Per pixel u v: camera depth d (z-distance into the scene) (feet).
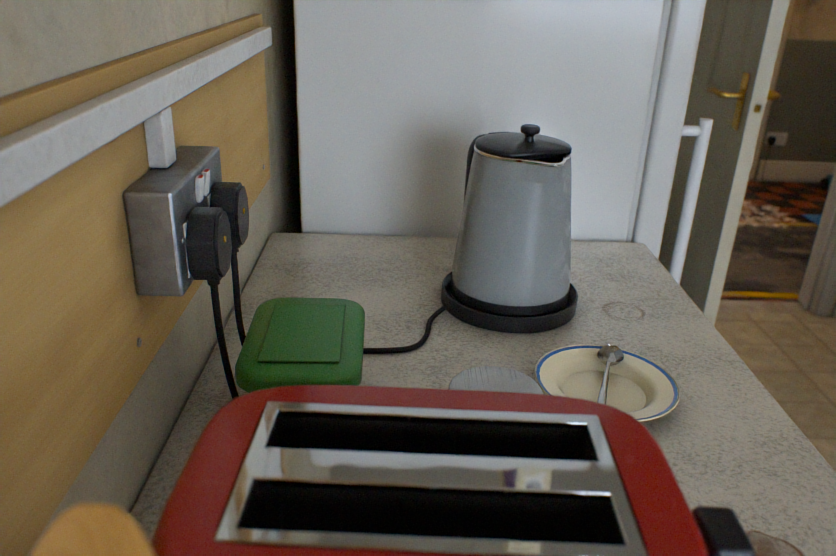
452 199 3.845
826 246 9.622
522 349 2.752
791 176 16.192
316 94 3.608
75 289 1.474
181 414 2.289
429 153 3.739
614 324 2.972
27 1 1.333
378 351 2.676
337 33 3.487
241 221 2.074
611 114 3.663
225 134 2.680
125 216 1.731
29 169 1.180
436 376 2.551
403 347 2.694
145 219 1.727
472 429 1.263
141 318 1.857
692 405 2.433
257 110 3.251
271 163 3.861
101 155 1.583
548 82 3.593
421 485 1.087
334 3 3.430
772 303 10.176
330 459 1.135
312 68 3.555
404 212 3.874
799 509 1.973
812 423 7.463
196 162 1.956
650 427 2.308
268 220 3.819
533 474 1.118
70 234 1.445
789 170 16.133
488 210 2.777
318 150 3.728
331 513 1.114
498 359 2.676
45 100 1.328
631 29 3.491
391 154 3.740
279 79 4.034
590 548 0.979
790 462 2.164
